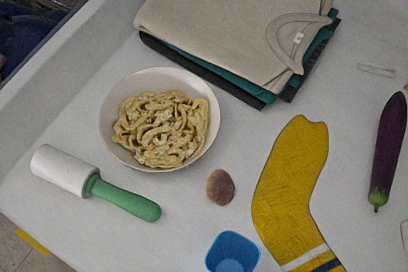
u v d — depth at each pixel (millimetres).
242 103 824
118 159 712
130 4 879
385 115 768
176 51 823
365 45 886
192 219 725
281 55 788
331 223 720
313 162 765
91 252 701
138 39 893
